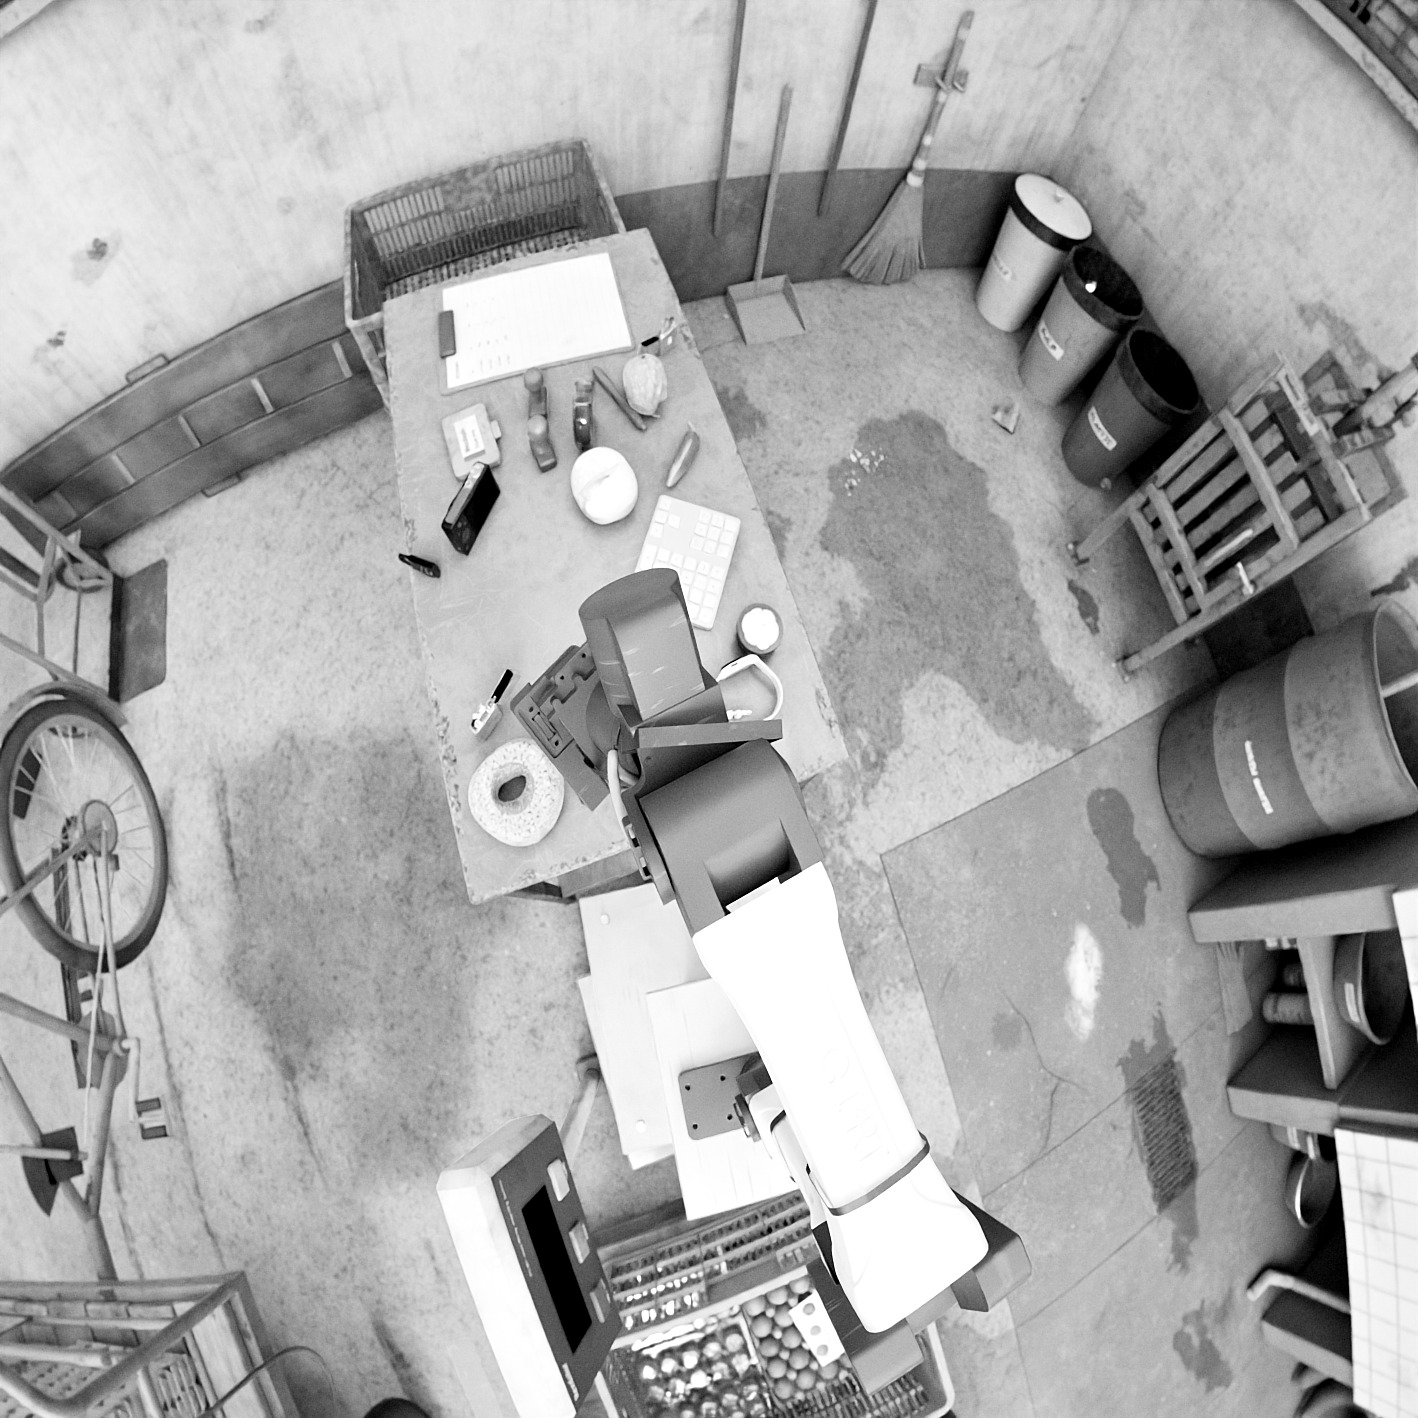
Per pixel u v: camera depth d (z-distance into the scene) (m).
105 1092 0.882
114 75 0.658
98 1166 0.783
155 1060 1.206
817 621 1.667
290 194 1.106
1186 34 1.050
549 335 0.896
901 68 1.333
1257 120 0.990
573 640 0.773
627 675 0.296
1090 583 1.789
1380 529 1.064
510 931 1.402
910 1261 0.212
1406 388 0.884
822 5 1.136
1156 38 1.143
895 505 1.789
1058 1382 1.149
